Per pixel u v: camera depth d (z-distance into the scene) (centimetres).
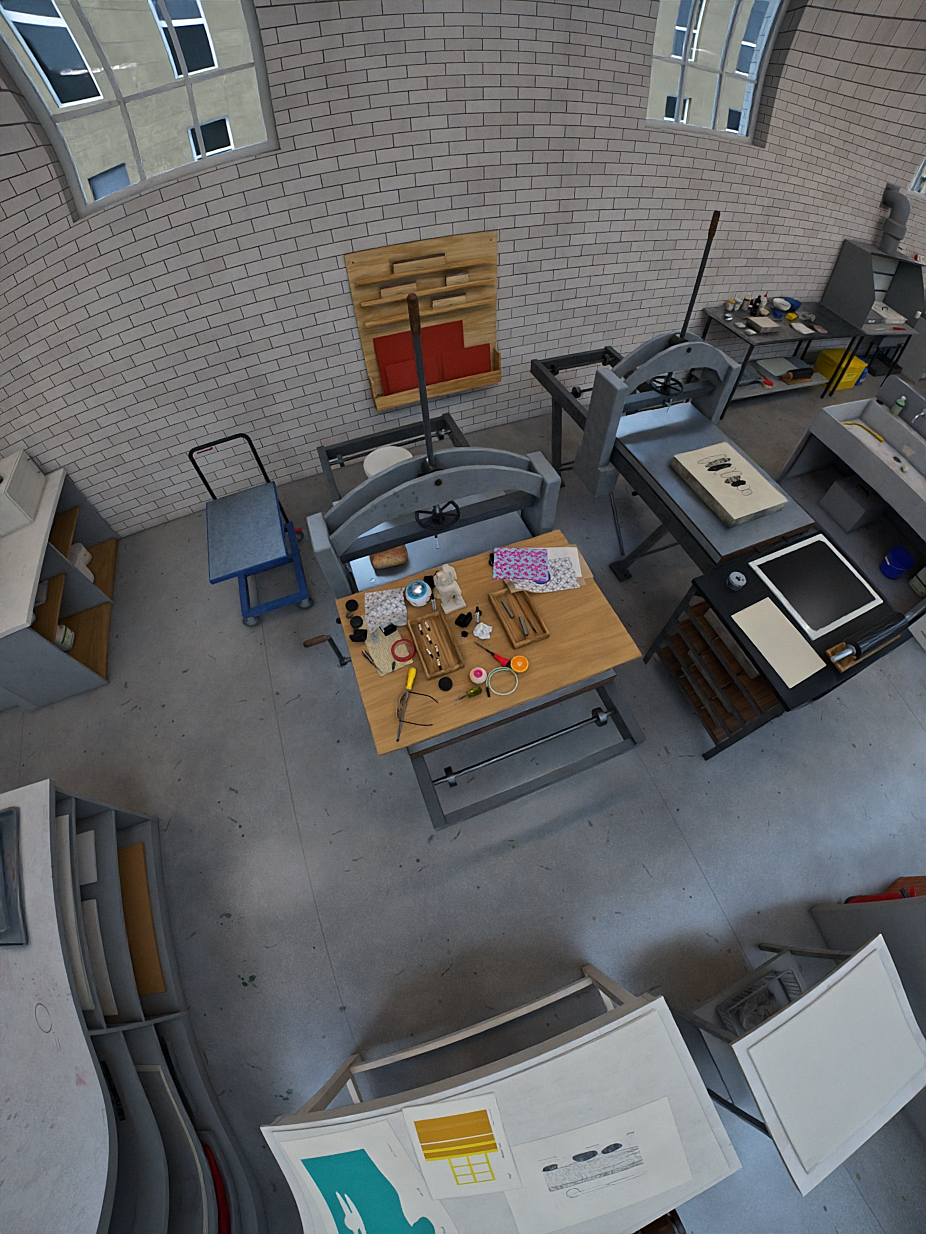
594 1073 107.7
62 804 179.1
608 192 281.0
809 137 255.0
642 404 270.2
